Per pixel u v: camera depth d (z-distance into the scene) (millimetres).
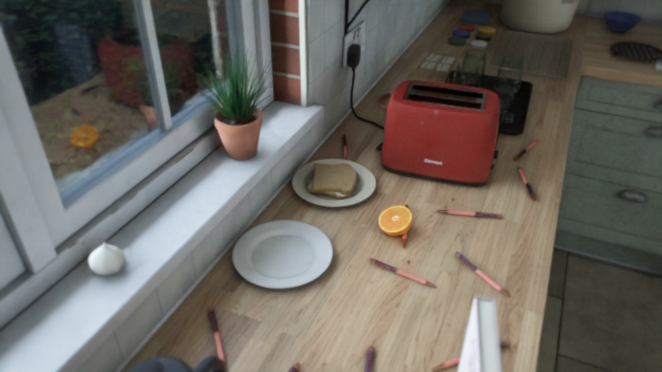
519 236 1138
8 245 747
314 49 1263
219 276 1035
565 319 2122
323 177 1256
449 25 2256
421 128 1234
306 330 929
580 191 2220
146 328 903
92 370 800
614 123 2014
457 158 1246
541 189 1280
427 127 1228
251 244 1094
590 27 2246
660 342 2033
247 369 863
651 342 2033
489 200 1242
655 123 1955
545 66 1857
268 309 967
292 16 1204
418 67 1885
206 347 898
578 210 2268
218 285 1015
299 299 987
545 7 2101
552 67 1849
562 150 1428
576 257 2418
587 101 2012
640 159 2052
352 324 940
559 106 1641
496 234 1143
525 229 1157
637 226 2199
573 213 2285
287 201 1235
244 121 1091
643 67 1896
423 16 2166
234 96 1042
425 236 1136
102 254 818
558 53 2002
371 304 978
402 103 1229
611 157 2093
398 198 1247
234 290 1005
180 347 898
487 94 1269
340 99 1506
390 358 882
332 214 1196
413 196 1254
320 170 1280
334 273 1043
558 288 2262
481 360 598
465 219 1184
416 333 925
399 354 889
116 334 832
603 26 2257
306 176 1298
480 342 618
